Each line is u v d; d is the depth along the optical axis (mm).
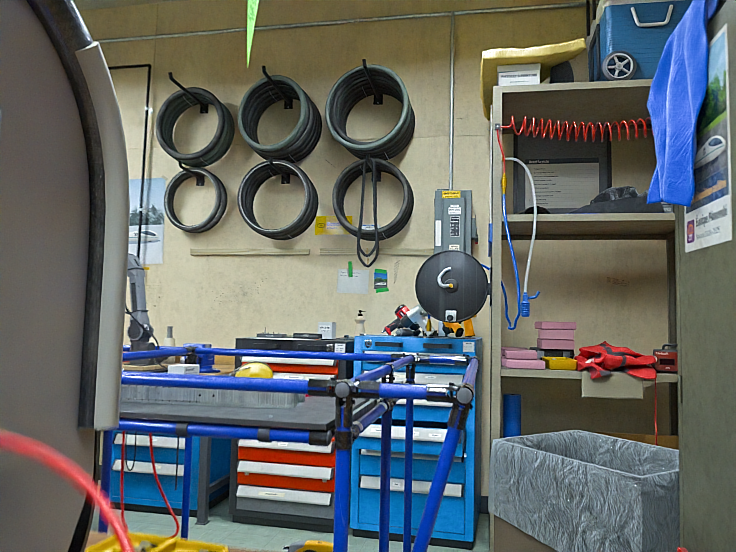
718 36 1269
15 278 380
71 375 433
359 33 3805
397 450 2771
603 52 2792
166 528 3027
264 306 3767
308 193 3544
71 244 432
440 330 3341
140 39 4091
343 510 1105
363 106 3756
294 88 3500
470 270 2716
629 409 3299
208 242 3881
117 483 3282
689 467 1435
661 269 3330
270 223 3809
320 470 3018
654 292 3327
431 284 2745
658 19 2670
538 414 3390
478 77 3629
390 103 3723
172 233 3937
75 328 437
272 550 2777
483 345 3484
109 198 454
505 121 3214
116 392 452
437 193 3475
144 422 1200
